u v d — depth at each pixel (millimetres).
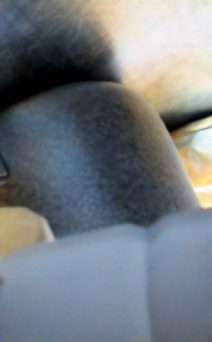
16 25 230
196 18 274
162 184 257
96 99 261
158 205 252
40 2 225
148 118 272
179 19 270
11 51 242
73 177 247
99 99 262
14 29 231
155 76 302
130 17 254
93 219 243
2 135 253
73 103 257
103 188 247
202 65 312
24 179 248
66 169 248
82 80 279
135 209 247
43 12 230
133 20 257
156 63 292
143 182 253
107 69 280
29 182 247
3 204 249
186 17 271
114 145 255
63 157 249
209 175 350
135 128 263
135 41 270
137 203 248
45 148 250
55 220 243
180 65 303
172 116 345
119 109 263
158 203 252
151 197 252
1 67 247
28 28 234
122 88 274
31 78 262
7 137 252
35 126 252
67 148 250
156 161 261
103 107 260
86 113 256
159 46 281
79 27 246
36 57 251
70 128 252
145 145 262
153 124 272
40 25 236
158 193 254
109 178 249
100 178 248
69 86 264
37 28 236
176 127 359
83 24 246
